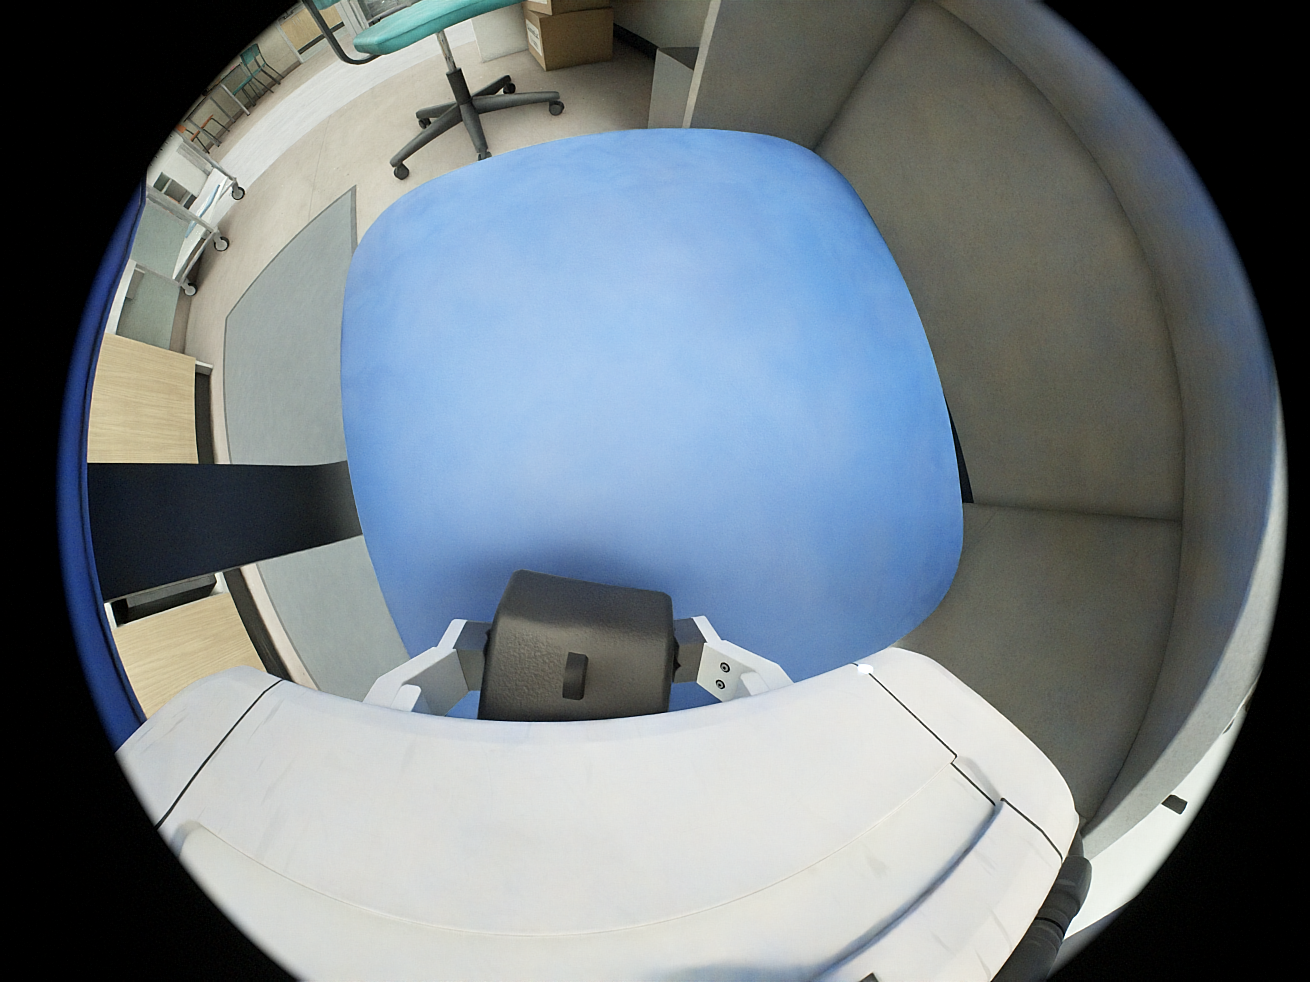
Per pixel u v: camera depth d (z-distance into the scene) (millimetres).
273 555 92
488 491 132
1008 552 460
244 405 430
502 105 446
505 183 124
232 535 65
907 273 563
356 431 122
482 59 428
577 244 132
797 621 159
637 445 141
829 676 64
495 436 132
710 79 272
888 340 163
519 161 125
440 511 129
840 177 160
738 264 145
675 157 138
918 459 169
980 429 589
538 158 127
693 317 143
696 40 386
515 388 132
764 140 149
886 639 175
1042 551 383
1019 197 201
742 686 72
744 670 79
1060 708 158
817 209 153
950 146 242
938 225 403
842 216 158
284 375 469
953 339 549
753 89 304
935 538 175
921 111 225
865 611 167
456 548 131
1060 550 343
